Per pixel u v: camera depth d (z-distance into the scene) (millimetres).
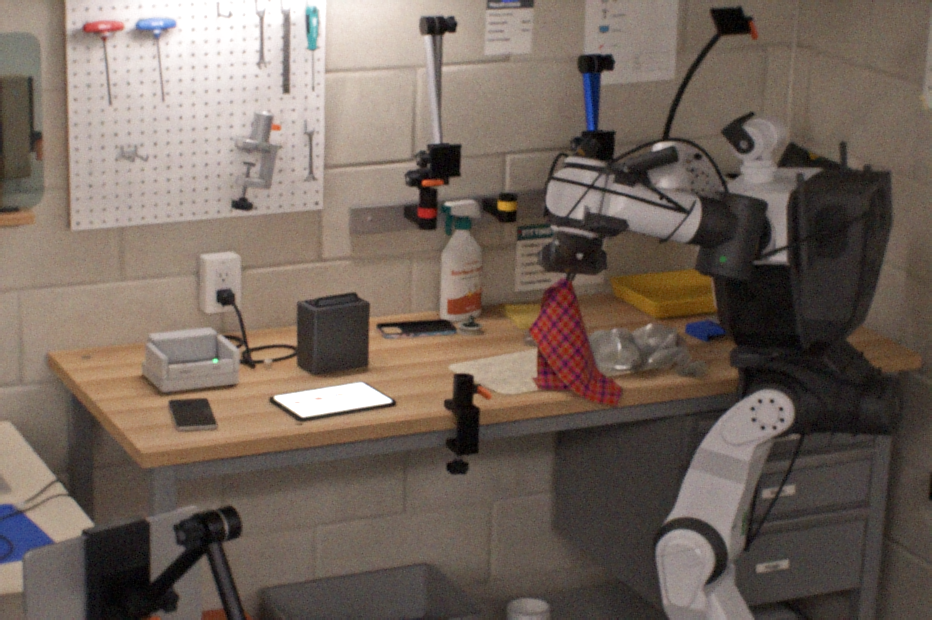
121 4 4372
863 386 4149
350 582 4911
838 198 4002
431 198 4656
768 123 4130
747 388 4236
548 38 4796
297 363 4498
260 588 4907
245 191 4532
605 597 5145
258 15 4461
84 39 4363
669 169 4461
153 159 4492
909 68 4684
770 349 4174
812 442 4674
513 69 4784
